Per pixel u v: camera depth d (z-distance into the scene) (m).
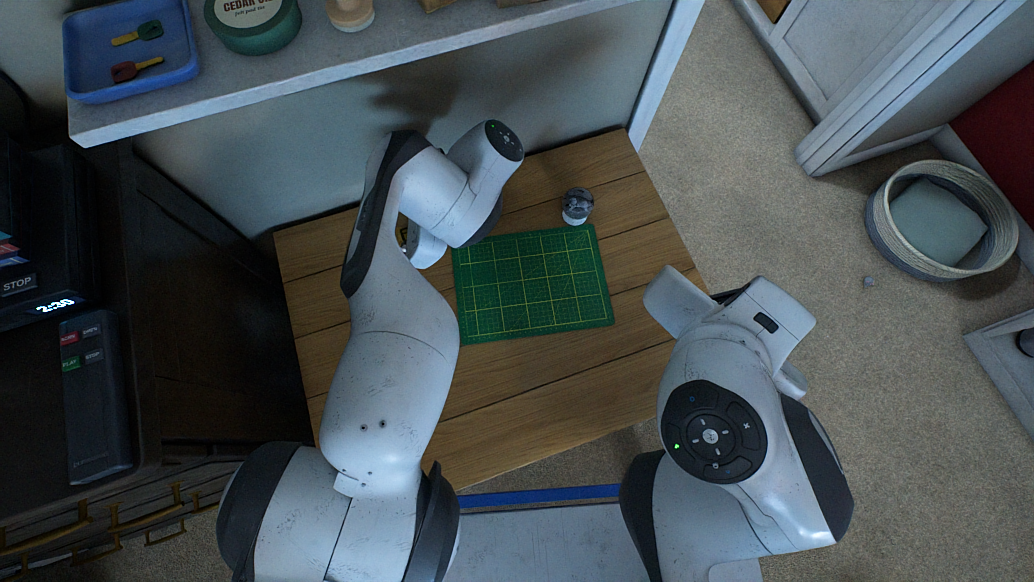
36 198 0.510
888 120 1.607
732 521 0.357
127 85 0.447
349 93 0.727
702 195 1.837
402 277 0.467
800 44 1.817
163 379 0.575
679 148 1.909
